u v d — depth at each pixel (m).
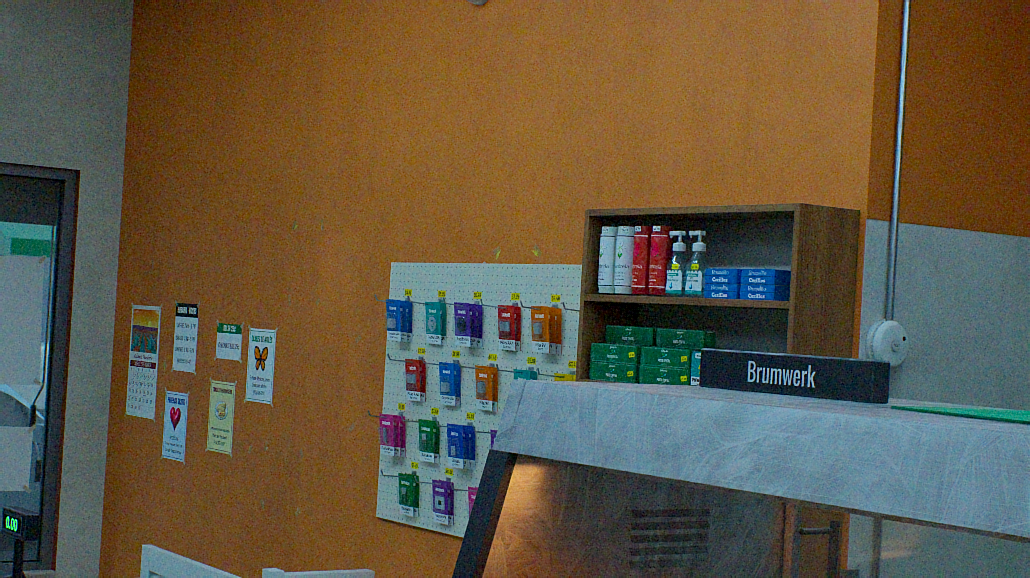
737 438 1.791
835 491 1.662
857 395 2.045
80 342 7.784
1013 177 4.516
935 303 4.359
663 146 4.837
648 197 4.877
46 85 7.669
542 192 5.284
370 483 6.003
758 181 4.521
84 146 7.774
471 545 2.081
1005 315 4.513
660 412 1.898
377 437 5.982
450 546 5.584
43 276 7.769
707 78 4.704
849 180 4.261
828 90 4.336
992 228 4.474
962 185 4.405
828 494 1.668
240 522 6.770
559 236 5.203
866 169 4.218
